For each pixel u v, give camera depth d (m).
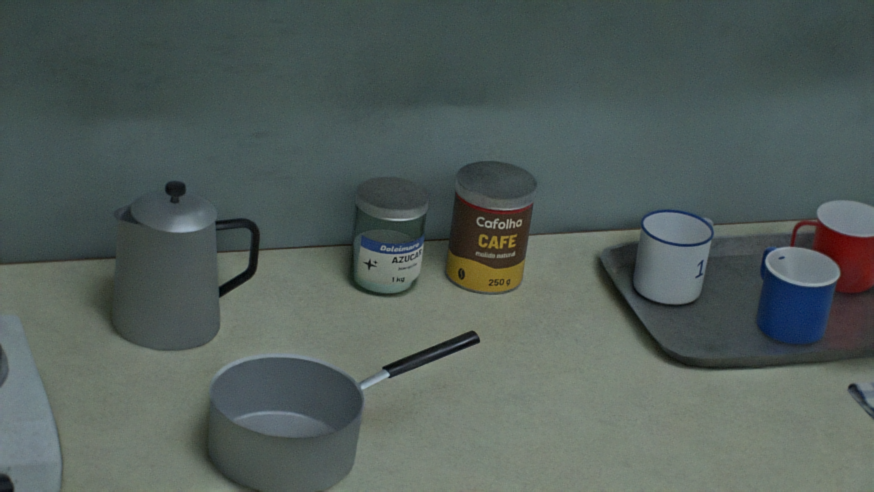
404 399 2.718
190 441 2.605
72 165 2.849
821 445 2.732
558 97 2.997
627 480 2.633
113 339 2.756
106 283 2.855
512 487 2.598
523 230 2.908
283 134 2.911
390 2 2.869
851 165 3.175
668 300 2.942
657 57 3.012
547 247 3.040
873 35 3.089
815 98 3.109
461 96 2.957
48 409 2.499
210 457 2.584
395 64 2.910
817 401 2.808
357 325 2.838
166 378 2.702
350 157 2.952
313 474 2.536
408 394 2.727
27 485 2.462
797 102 3.104
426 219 3.025
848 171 3.178
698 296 2.965
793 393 2.817
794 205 3.179
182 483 2.540
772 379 2.837
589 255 3.035
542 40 2.953
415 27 2.895
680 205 3.126
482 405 2.725
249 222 2.761
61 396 2.650
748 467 2.679
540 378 2.785
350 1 2.854
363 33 2.878
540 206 3.065
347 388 2.617
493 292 2.927
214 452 2.563
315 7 2.844
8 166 2.826
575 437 2.691
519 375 2.785
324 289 2.898
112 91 2.820
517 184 2.903
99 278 2.863
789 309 2.878
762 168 3.136
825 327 2.914
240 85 2.864
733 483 2.650
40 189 2.852
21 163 2.829
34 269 2.864
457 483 2.594
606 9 2.958
